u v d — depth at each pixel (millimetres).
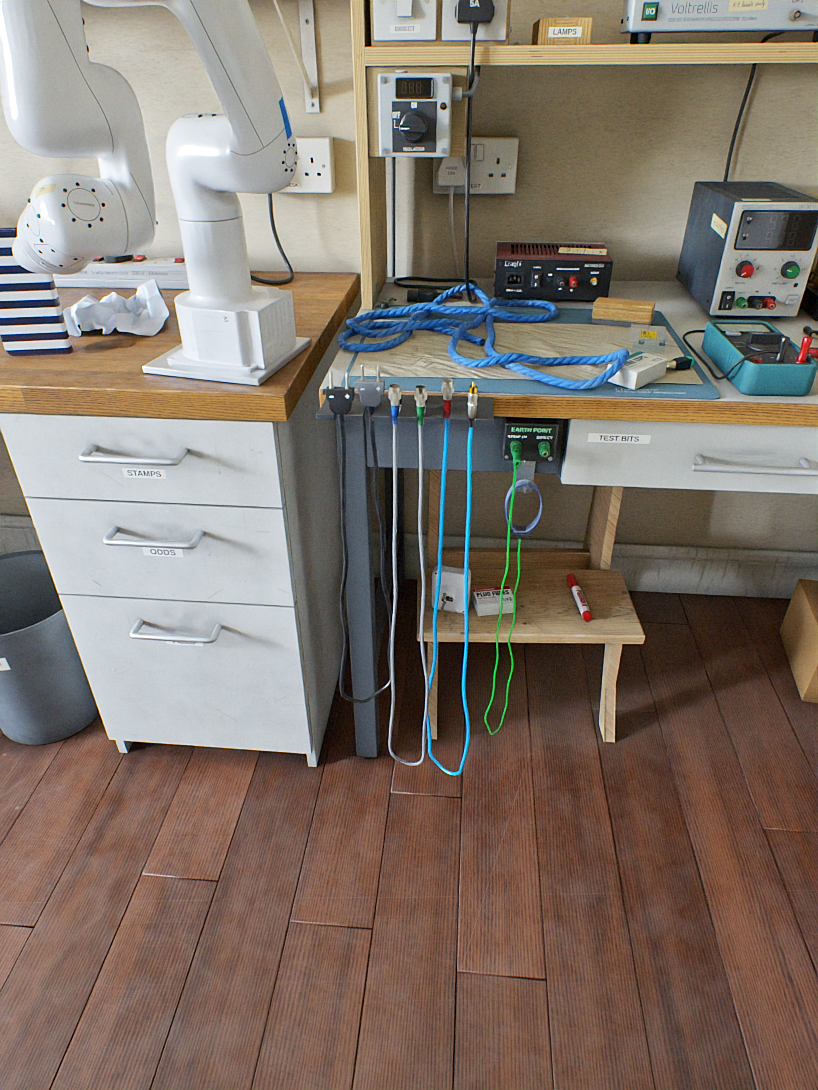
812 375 856
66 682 1318
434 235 1363
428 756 1343
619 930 1071
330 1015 978
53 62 643
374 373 939
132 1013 982
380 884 1135
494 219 1337
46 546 1069
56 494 1014
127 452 965
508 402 884
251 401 899
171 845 1193
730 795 1268
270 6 1189
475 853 1178
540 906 1103
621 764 1326
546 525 1698
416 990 1004
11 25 625
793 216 1036
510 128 1253
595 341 1040
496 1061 933
